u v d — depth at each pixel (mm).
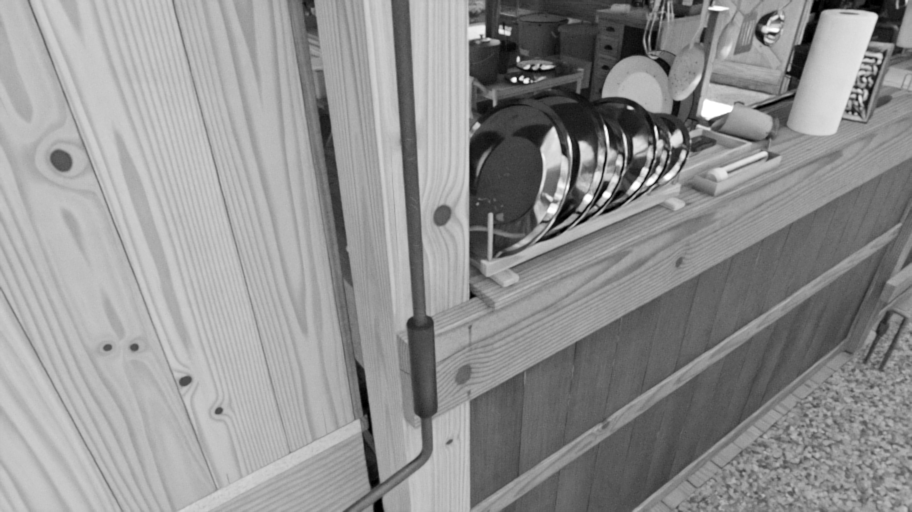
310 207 888
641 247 1086
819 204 1532
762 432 2251
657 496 1939
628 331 1313
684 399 1718
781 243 1629
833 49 1343
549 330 1024
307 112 818
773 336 1957
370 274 857
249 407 988
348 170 795
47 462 818
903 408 2346
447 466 1092
